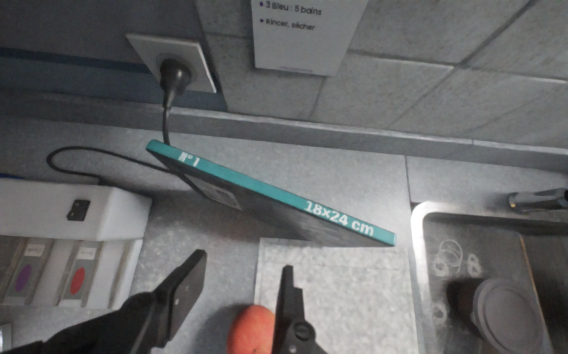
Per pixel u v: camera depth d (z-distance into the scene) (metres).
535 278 0.582
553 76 0.237
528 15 0.177
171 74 0.245
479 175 0.458
